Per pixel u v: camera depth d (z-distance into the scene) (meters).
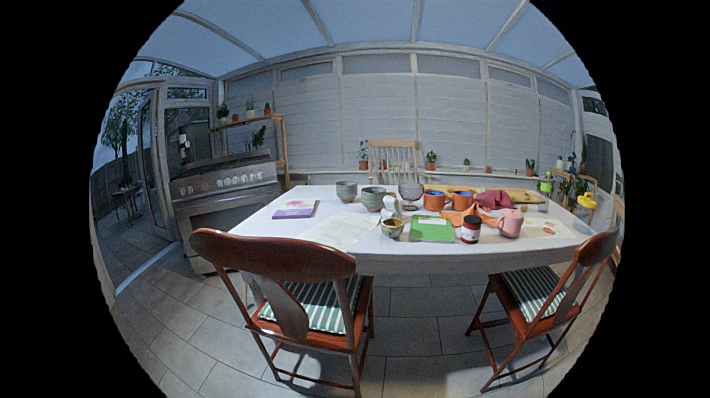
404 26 1.754
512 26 1.163
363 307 0.760
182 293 1.295
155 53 1.059
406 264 0.678
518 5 0.706
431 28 1.715
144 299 1.067
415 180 2.565
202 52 1.673
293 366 0.883
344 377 0.834
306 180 2.779
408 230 0.754
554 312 0.505
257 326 0.648
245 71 2.445
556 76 1.666
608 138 1.015
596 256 0.275
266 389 0.717
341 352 0.577
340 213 0.933
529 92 1.958
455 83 2.167
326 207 1.015
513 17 0.958
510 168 2.403
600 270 0.360
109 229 2.330
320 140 2.693
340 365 0.906
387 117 2.466
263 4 1.186
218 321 1.111
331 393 0.741
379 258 0.633
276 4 1.241
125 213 3.400
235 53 1.993
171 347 0.763
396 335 1.085
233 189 1.451
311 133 2.676
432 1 1.221
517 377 0.601
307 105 2.549
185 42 1.274
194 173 1.295
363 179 2.662
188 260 1.775
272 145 2.807
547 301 0.422
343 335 0.636
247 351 0.932
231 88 2.634
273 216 0.888
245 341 1.000
